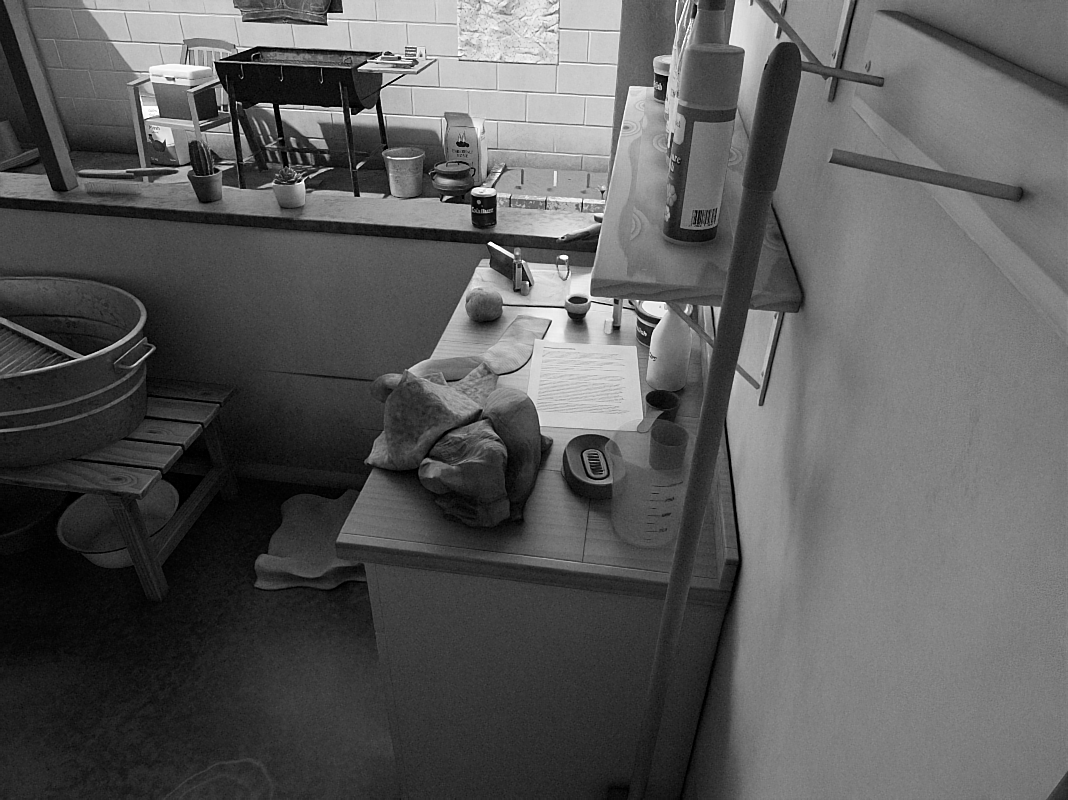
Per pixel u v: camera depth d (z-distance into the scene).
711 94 0.761
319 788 1.657
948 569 0.387
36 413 1.798
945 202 0.387
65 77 5.400
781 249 0.851
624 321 1.614
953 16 0.451
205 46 4.985
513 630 1.109
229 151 5.526
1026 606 0.313
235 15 4.990
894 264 0.510
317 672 1.905
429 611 1.113
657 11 3.072
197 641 1.977
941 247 0.435
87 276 2.169
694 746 1.209
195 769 1.688
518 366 1.442
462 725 1.268
